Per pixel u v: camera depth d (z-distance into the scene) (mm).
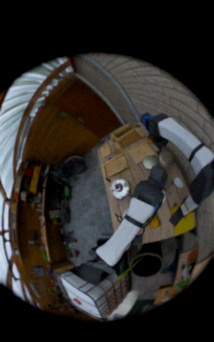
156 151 500
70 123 1780
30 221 2063
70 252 2325
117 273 629
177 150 362
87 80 647
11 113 275
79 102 1259
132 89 268
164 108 198
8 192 1531
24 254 1269
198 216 231
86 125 1979
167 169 429
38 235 2067
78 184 2834
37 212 2422
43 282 983
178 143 117
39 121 1381
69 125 1833
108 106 1428
